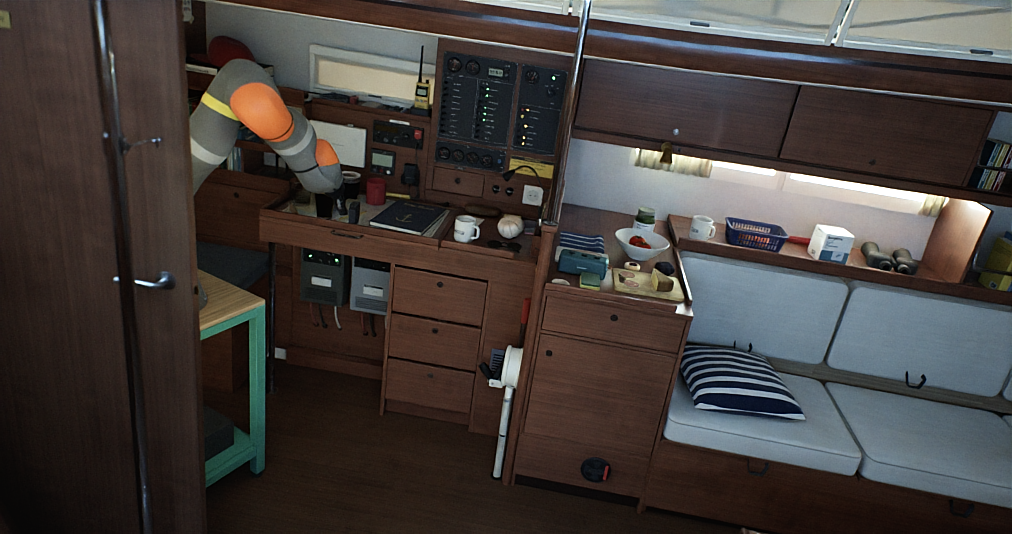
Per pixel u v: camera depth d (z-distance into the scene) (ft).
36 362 5.663
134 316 4.921
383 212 8.711
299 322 9.896
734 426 7.582
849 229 9.575
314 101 9.230
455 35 7.110
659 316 7.126
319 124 9.198
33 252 5.269
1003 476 7.487
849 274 8.594
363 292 9.261
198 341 5.485
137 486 5.493
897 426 8.078
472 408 8.948
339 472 8.064
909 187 8.547
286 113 5.939
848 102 8.249
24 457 6.067
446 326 8.519
